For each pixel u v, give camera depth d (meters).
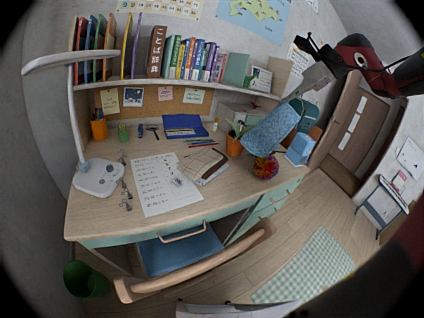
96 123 0.483
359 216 1.405
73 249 0.559
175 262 0.456
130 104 0.624
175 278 0.224
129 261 0.696
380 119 1.735
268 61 0.826
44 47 0.192
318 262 0.869
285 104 0.432
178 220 0.357
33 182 0.347
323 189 1.814
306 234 1.140
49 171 0.528
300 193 1.647
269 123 0.484
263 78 0.801
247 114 0.789
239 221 0.694
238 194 0.476
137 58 0.507
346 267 0.766
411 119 0.619
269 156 0.542
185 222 0.393
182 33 0.535
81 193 0.315
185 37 0.555
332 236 1.115
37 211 0.329
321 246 1.015
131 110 0.646
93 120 0.489
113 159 0.471
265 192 0.529
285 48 0.820
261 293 0.674
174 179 0.470
